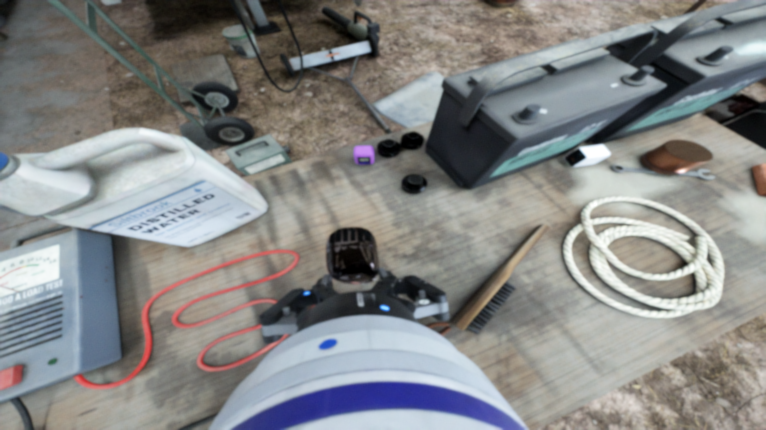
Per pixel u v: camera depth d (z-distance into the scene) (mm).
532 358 360
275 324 170
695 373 932
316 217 478
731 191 476
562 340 370
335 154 549
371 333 82
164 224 350
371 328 90
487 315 368
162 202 311
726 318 376
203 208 363
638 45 354
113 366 372
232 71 1884
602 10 2122
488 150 373
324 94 1725
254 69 1888
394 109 1631
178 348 380
